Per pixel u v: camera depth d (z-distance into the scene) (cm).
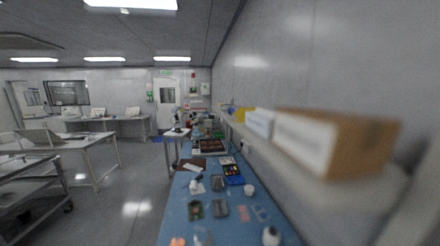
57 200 117.6
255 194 76.0
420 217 17.4
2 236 80.7
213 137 185.3
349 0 30.1
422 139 19.8
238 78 136.4
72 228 108.4
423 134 19.7
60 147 132.9
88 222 115.9
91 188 163.2
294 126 27.2
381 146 18.4
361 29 28.3
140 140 362.2
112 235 106.2
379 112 26.1
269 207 65.7
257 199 71.8
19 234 81.7
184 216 60.5
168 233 51.5
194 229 53.9
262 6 76.5
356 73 30.5
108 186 170.0
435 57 18.0
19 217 92.0
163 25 145.8
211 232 52.7
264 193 76.5
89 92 340.9
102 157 252.4
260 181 90.3
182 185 84.0
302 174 21.6
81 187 163.3
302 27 47.3
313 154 21.6
